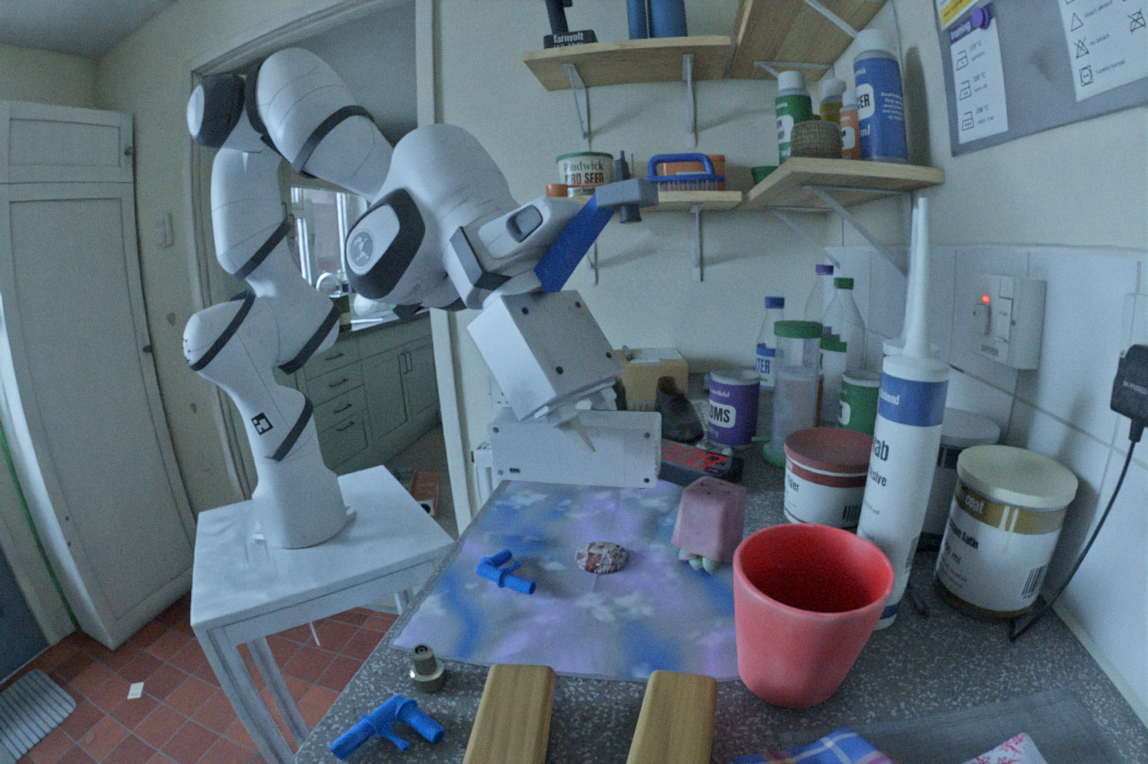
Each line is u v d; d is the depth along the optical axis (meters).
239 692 0.562
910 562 0.318
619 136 1.092
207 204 1.418
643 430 0.388
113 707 1.059
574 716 0.294
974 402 0.475
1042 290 0.334
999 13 0.300
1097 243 0.261
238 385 0.625
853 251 0.872
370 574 0.658
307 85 0.449
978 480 0.310
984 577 0.307
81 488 1.259
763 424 0.826
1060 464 0.305
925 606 0.336
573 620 0.391
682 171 0.986
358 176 0.530
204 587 0.589
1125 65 0.173
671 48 0.834
